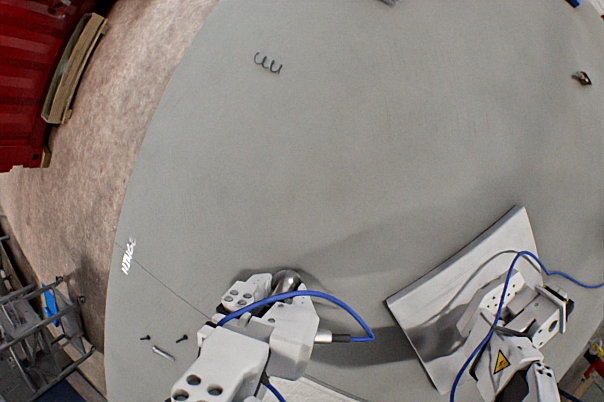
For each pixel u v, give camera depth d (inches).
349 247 9.29
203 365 3.54
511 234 7.21
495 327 5.41
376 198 8.74
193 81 9.16
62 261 60.06
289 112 8.73
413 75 7.51
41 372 37.23
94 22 35.20
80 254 56.14
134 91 42.70
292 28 7.96
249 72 8.67
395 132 8.13
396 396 10.26
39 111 42.26
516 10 5.05
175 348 12.37
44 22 23.87
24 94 32.65
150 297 11.91
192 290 11.14
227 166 9.60
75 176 51.10
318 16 7.65
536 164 6.87
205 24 8.50
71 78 40.92
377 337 9.79
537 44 5.27
